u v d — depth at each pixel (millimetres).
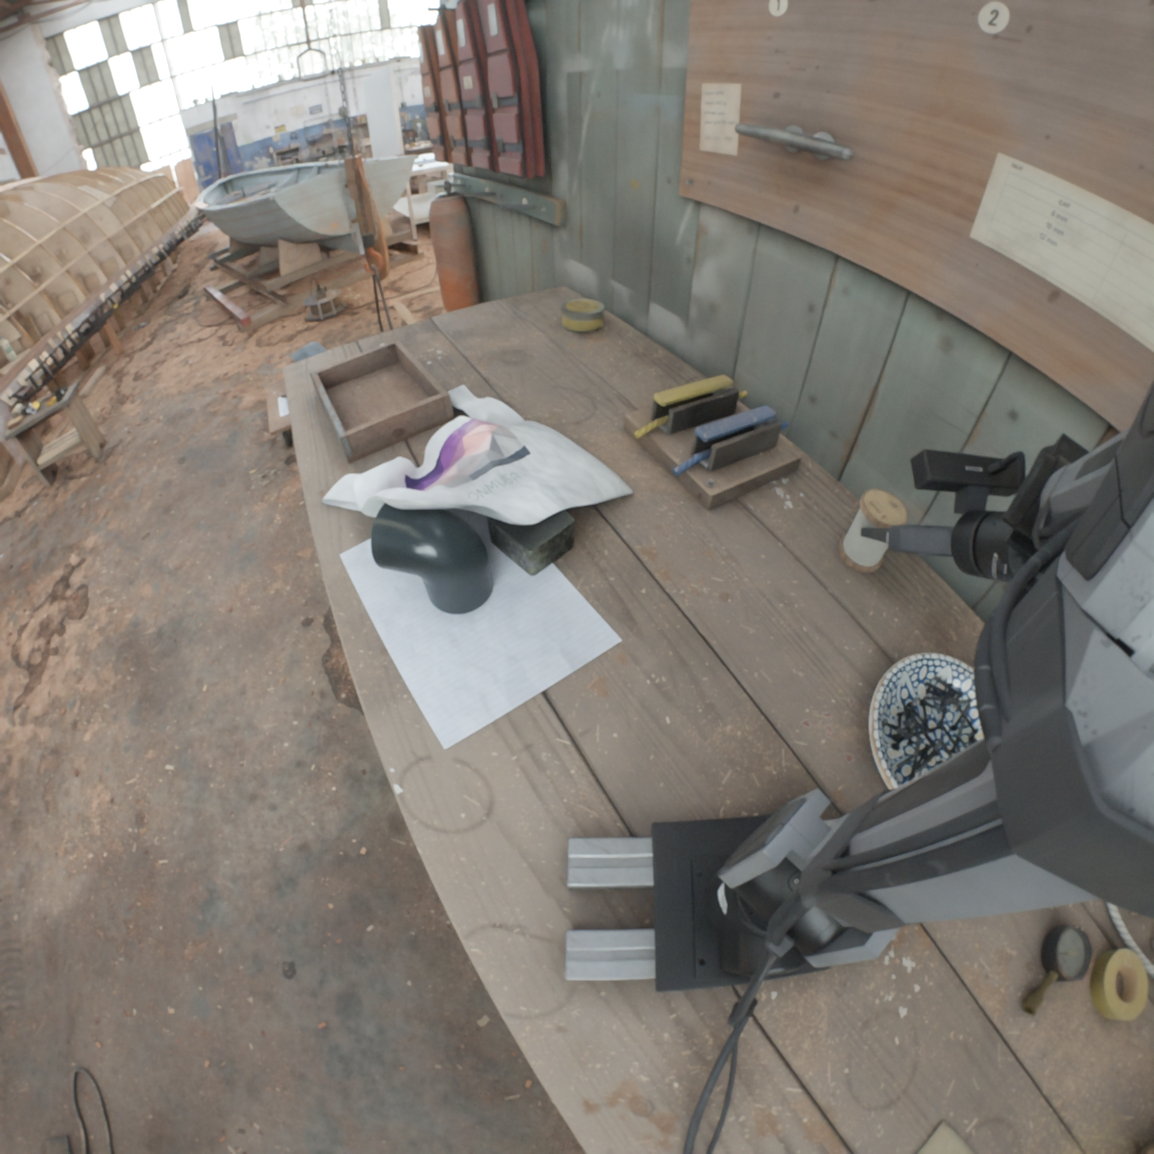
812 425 753
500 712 488
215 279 4505
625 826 418
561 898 376
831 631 536
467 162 1220
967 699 451
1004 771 75
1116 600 58
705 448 680
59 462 2335
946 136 334
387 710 488
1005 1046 233
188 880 1014
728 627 545
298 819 1168
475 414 783
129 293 3273
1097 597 61
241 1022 794
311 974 906
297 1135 629
